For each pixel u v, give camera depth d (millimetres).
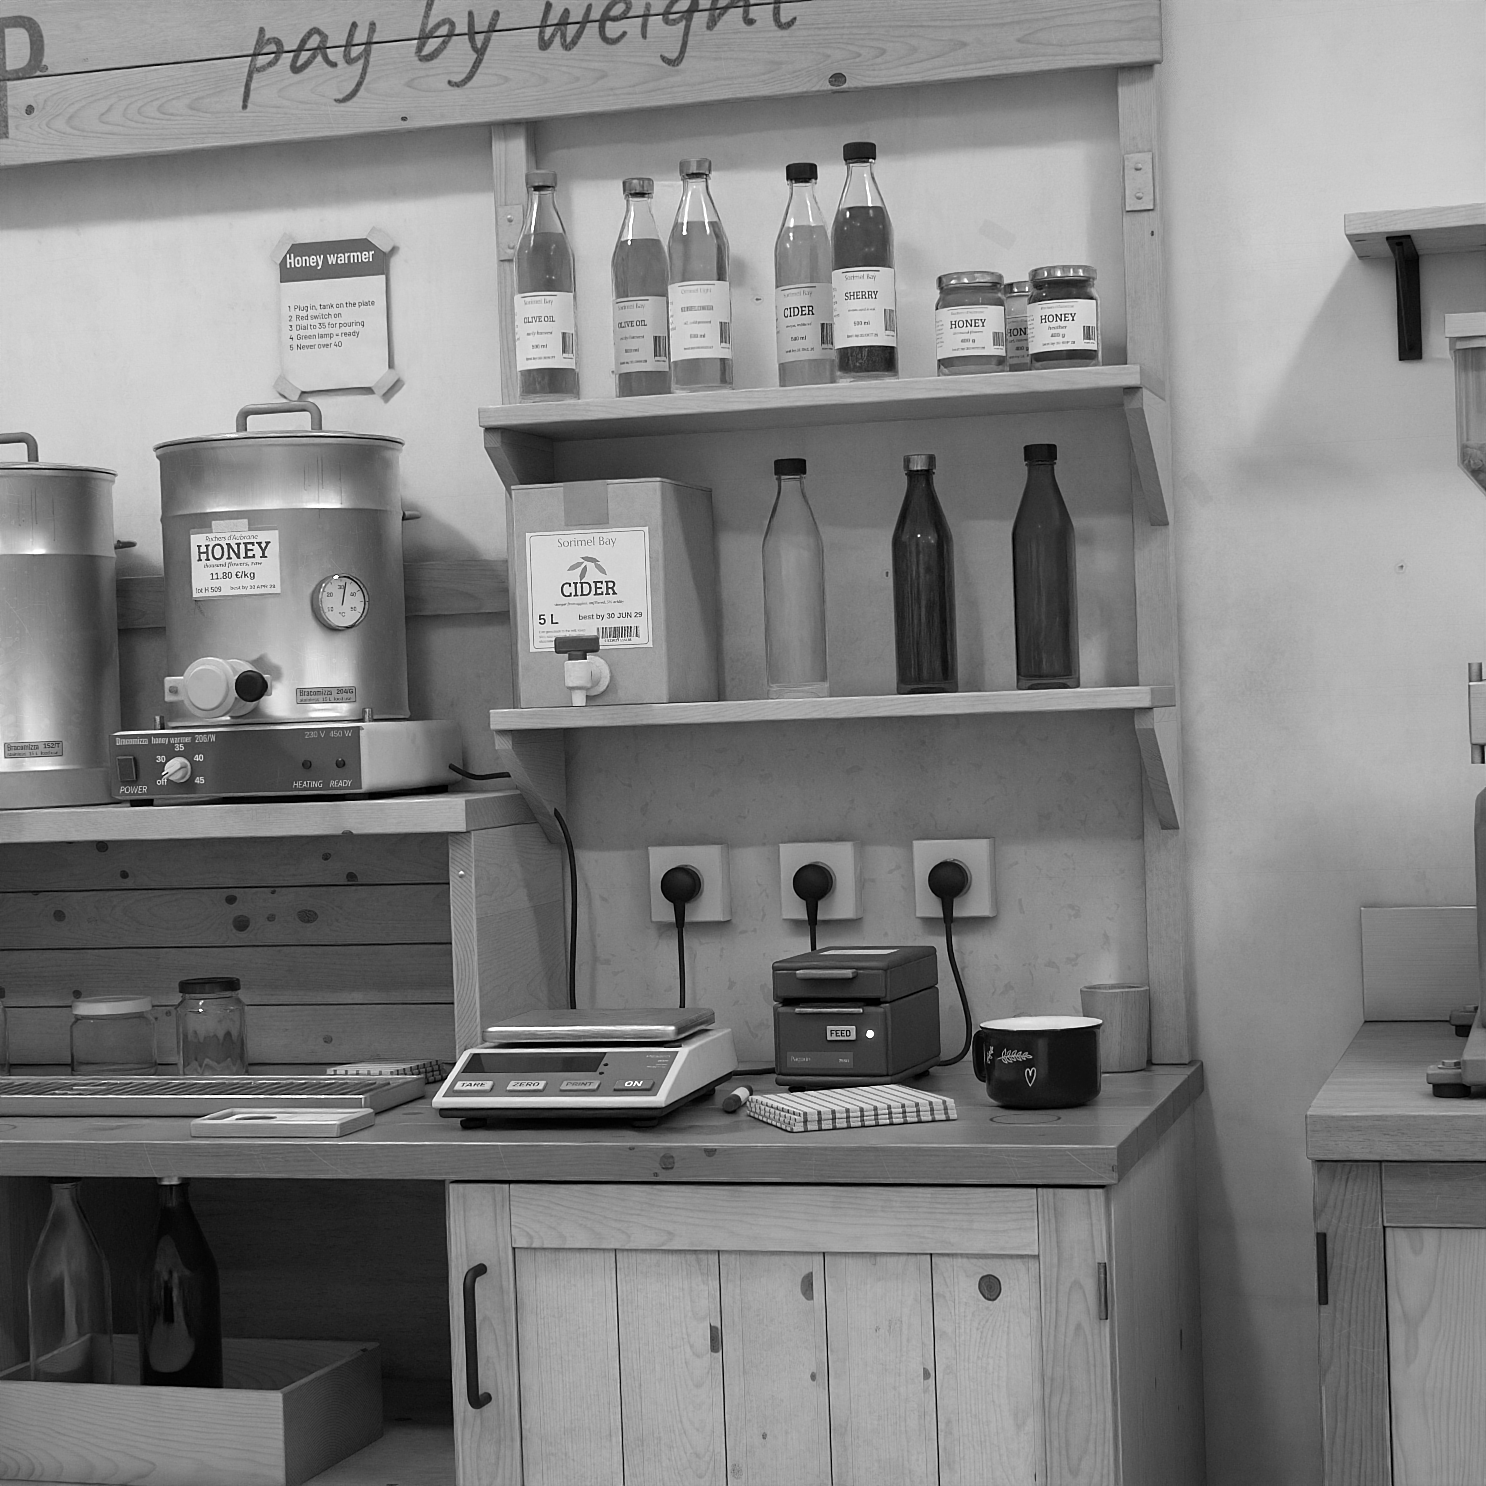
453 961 3172
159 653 3577
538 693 3208
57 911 3596
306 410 3331
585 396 3429
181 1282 3563
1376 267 3192
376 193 3491
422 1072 3286
